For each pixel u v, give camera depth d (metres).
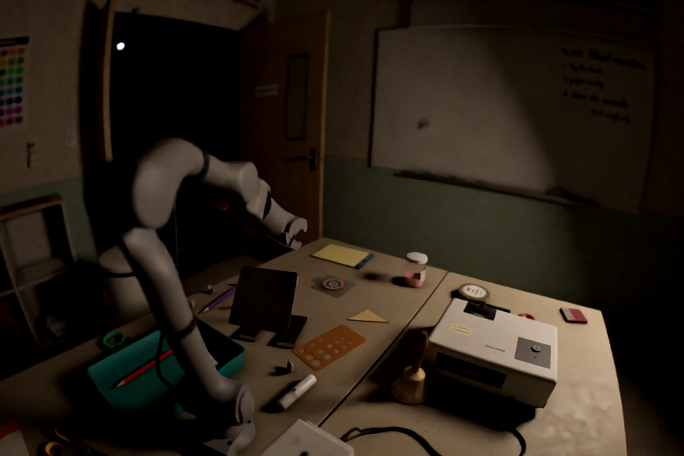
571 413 0.477
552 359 0.522
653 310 1.469
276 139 2.355
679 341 1.349
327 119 2.552
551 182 1.731
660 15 0.987
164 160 0.247
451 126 2.004
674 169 1.240
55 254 1.457
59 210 1.424
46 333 1.296
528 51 1.579
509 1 1.473
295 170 2.334
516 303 0.915
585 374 0.579
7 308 1.050
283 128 2.290
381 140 2.321
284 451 0.302
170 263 0.292
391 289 0.995
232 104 2.507
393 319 0.833
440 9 1.723
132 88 9.161
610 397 0.492
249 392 0.428
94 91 1.444
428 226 2.308
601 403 0.483
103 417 0.403
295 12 2.429
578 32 1.306
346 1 2.146
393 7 1.969
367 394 0.571
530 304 0.906
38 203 1.152
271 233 0.624
